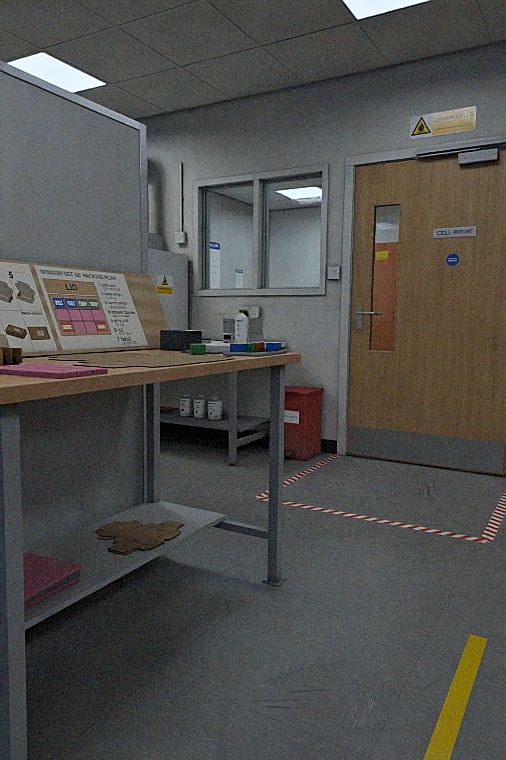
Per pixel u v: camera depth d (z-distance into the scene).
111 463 2.323
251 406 4.569
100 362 1.555
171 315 4.572
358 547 2.528
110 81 4.096
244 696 1.536
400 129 3.810
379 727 1.430
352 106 3.954
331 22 3.253
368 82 3.887
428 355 3.850
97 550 1.949
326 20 3.232
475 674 1.646
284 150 4.232
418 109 3.743
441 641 1.808
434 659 1.714
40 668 1.652
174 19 3.239
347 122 3.981
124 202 2.291
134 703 1.506
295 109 4.161
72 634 1.824
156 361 1.610
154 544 1.987
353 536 2.653
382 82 3.841
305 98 4.117
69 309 1.954
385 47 3.544
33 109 1.904
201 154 4.589
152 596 2.070
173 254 4.544
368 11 3.138
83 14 3.204
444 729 1.428
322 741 1.381
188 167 4.662
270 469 2.142
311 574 2.258
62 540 2.033
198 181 4.612
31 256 1.931
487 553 2.486
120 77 4.025
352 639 1.811
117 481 2.360
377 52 3.604
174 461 3.978
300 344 4.307
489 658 1.725
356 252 4.032
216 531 2.695
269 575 2.187
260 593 2.099
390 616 1.952
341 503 3.120
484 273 3.635
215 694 1.543
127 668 1.652
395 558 2.419
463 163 3.603
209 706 1.497
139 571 2.270
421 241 3.807
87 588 1.680
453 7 3.098
